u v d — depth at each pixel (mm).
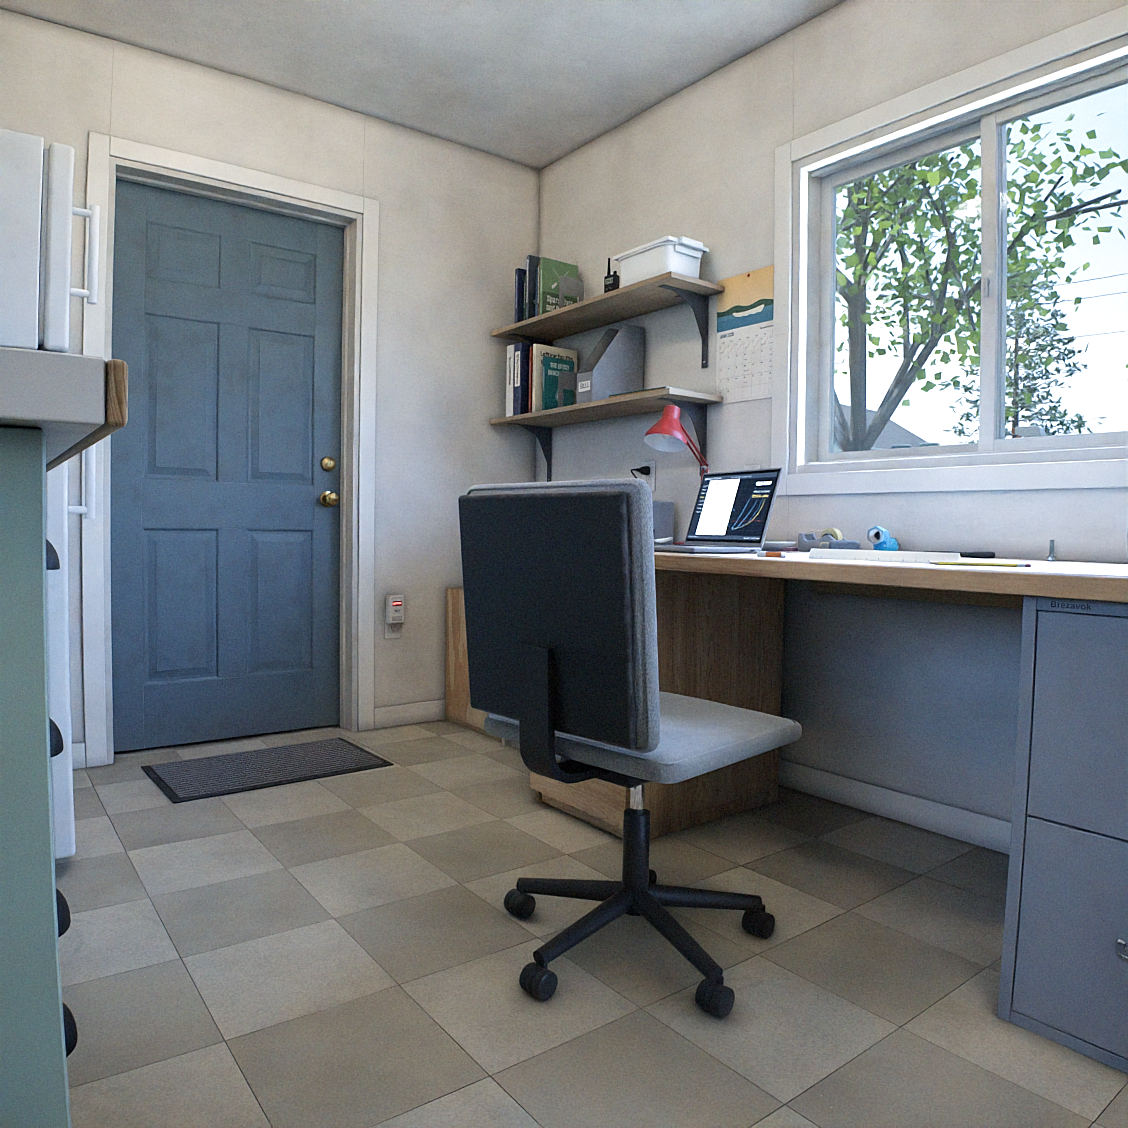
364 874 1899
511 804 2413
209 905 1713
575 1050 1255
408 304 3302
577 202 3445
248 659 3086
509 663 1439
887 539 2188
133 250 2775
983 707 2103
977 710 2116
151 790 2449
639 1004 1385
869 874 1928
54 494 1790
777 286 2605
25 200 1724
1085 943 1223
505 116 3164
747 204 2711
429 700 3434
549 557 1339
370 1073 1187
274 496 3115
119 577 2798
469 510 1474
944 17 2139
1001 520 2062
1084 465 1889
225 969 1462
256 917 1668
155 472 2861
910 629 2269
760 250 2672
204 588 2974
